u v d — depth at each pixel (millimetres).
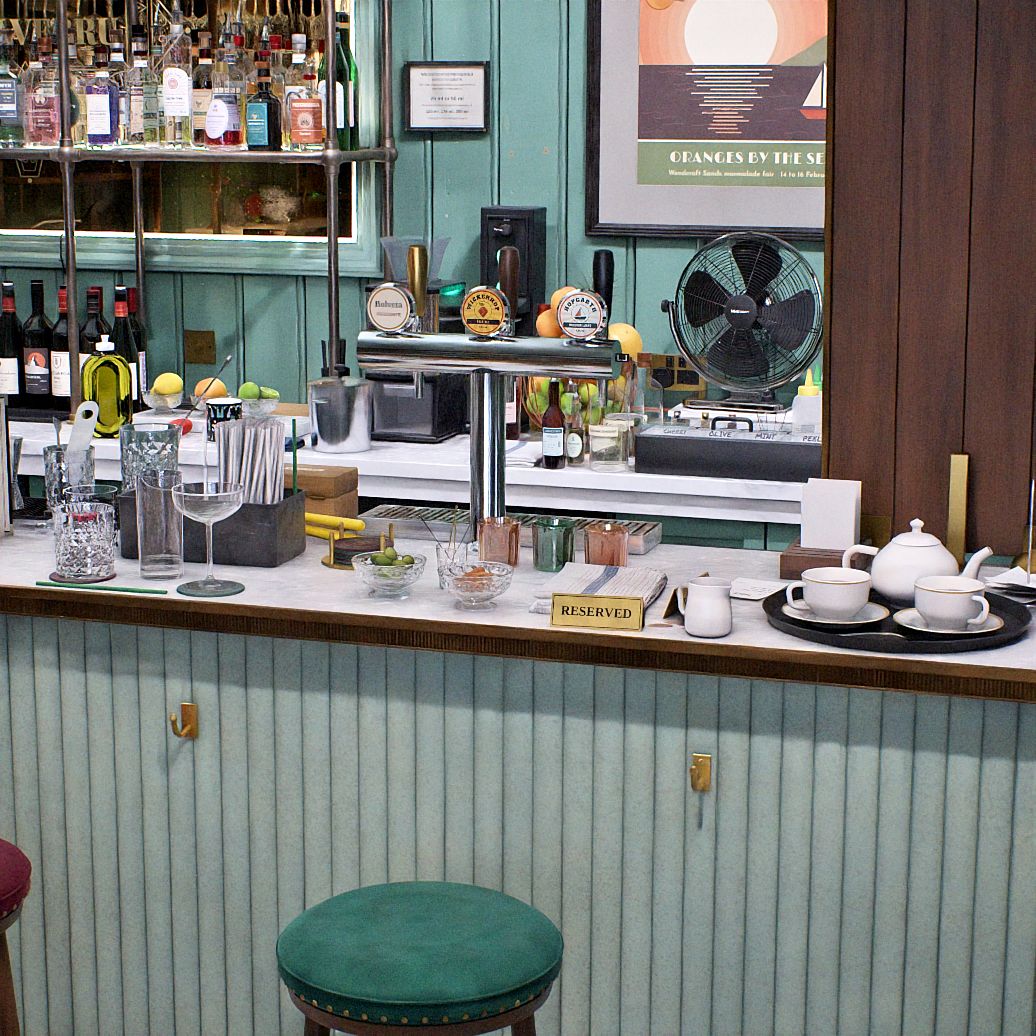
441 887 2622
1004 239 3006
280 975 2478
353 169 5238
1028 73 2931
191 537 3108
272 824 2966
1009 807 2635
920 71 2976
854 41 2992
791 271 4743
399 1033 2375
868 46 2988
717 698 2730
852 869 2711
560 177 5103
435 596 2910
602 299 3075
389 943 2443
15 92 5098
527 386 4714
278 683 2922
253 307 5415
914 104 2991
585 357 3078
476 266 5208
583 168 5079
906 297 3072
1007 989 2678
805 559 3008
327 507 3309
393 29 5165
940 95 2976
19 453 3454
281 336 5406
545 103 5079
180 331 5494
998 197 2992
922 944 2700
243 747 2958
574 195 5098
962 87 2964
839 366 3132
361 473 4656
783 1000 2774
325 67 4789
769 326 4811
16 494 3463
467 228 5198
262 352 5431
